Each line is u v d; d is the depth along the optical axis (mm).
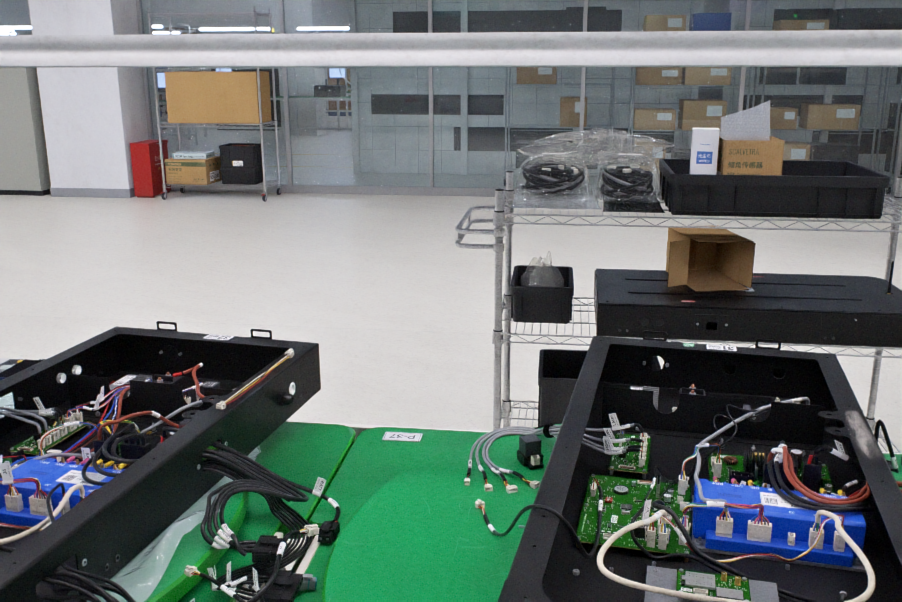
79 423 1406
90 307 5392
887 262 2914
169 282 5981
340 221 8159
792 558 1144
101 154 9443
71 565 1145
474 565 1147
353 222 8108
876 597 1074
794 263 6474
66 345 4686
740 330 2604
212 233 7625
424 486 1357
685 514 1175
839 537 1127
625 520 1230
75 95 9309
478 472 1402
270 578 1097
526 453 1417
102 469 1286
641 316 2632
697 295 2721
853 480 1368
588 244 7141
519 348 4618
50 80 9303
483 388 4066
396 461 1535
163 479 1217
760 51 1021
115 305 5434
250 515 1356
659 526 1192
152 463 1210
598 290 2782
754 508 1133
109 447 1377
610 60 1044
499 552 1177
